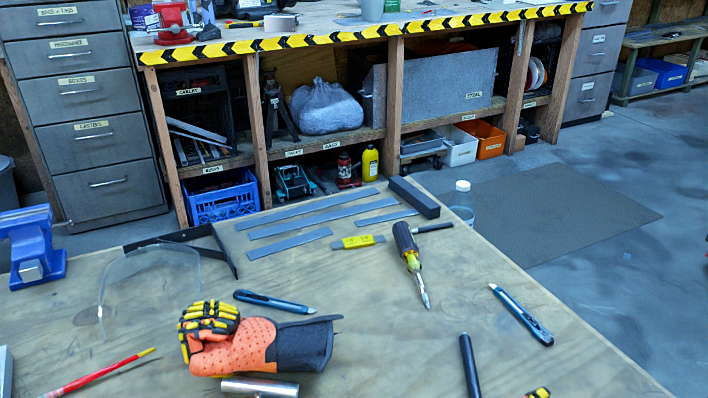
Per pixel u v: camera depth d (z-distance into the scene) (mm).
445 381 643
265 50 2060
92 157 2199
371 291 792
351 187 2699
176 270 841
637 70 3889
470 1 2692
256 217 980
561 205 2525
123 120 2184
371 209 997
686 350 1713
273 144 2476
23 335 718
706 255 2024
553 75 3059
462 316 743
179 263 858
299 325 637
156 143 2434
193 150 2407
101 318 746
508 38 2940
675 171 2832
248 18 2294
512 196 2604
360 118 2584
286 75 2927
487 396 623
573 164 2918
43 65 1962
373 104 2550
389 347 692
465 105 2815
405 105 2639
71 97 2056
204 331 587
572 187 2680
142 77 2174
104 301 778
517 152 3063
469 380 626
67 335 717
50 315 752
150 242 881
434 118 2758
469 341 682
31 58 1934
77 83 2042
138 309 762
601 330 1796
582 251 2198
